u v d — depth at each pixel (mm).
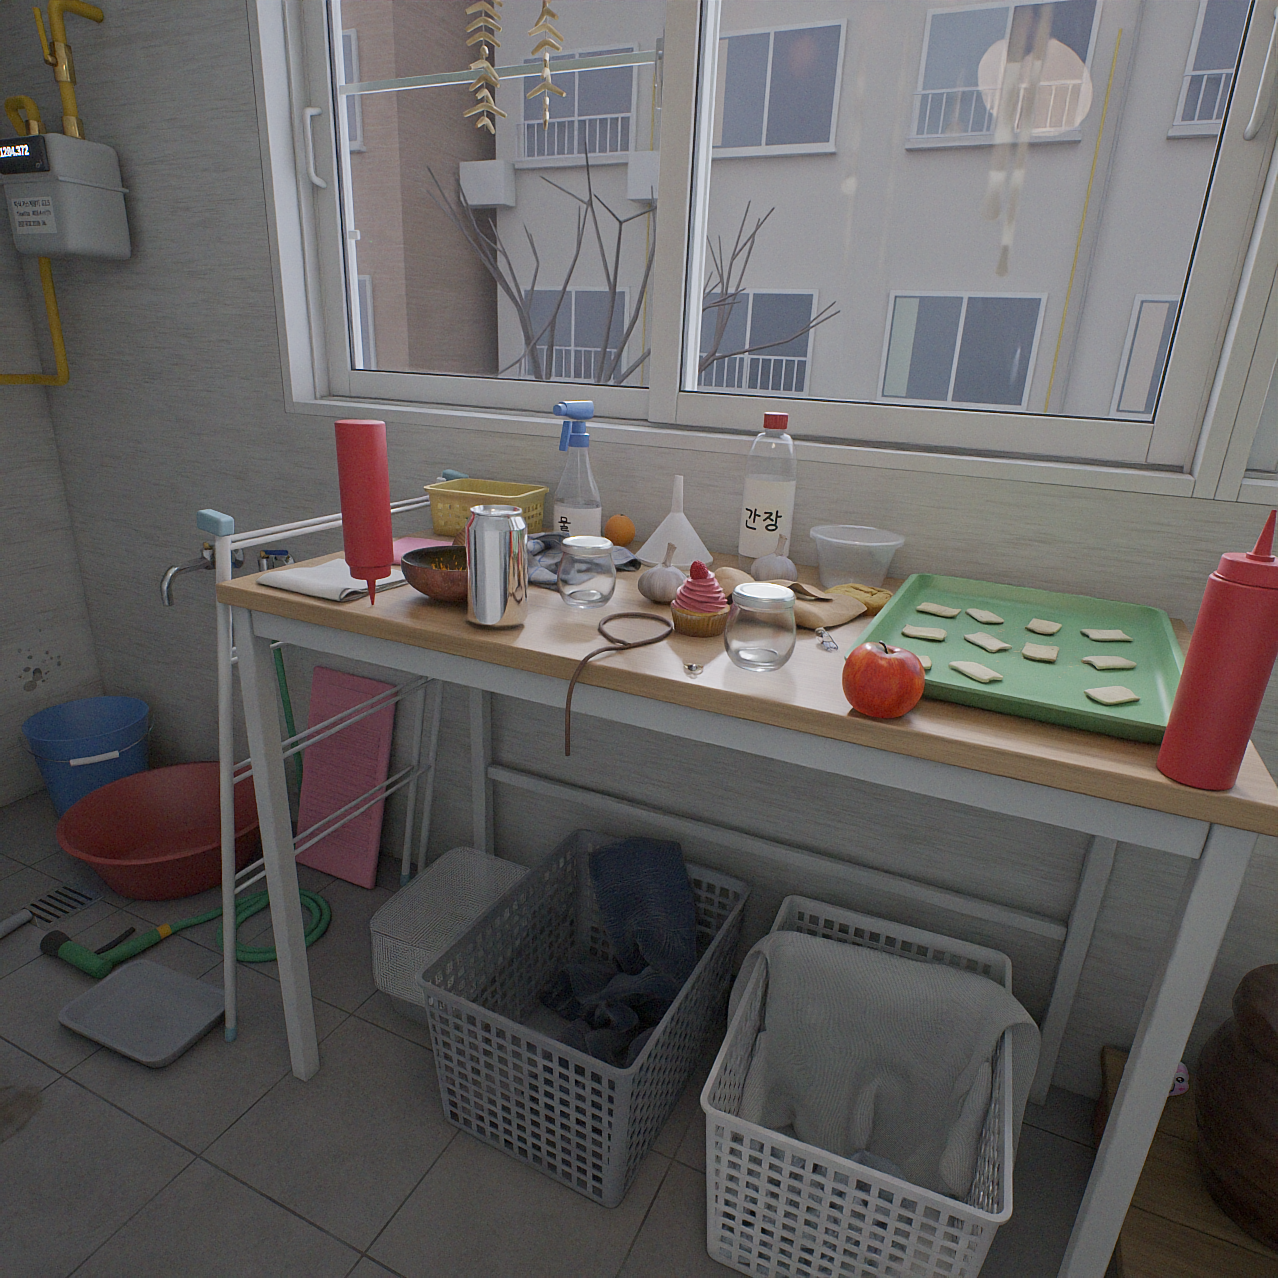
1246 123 944
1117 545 1072
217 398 1670
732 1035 1056
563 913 1482
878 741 709
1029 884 1253
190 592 1882
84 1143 1163
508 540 854
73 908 1633
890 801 1310
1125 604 1015
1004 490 1110
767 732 768
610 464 1344
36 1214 1065
